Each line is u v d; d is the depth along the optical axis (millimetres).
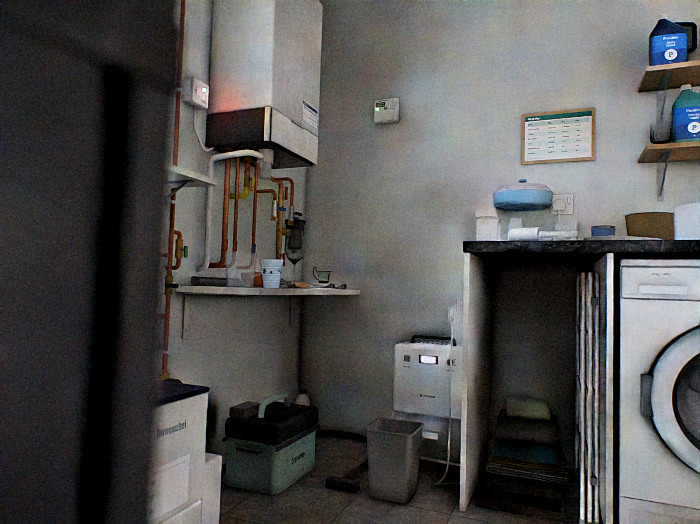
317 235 2628
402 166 2473
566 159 2177
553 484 1846
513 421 1910
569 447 2114
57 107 97
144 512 114
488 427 2216
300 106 2015
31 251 93
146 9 112
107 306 114
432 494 1797
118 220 115
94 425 112
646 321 1492
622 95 2119
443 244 2371
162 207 118
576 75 2193
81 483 110
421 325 2388
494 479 1867
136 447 112
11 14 89
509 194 1969
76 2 99
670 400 1422
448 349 2022
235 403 2104
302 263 2644
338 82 2637
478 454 1941
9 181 90
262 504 1673
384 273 2474
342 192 2589
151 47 113
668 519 1443
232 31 1889
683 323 1456
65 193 99
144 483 114
